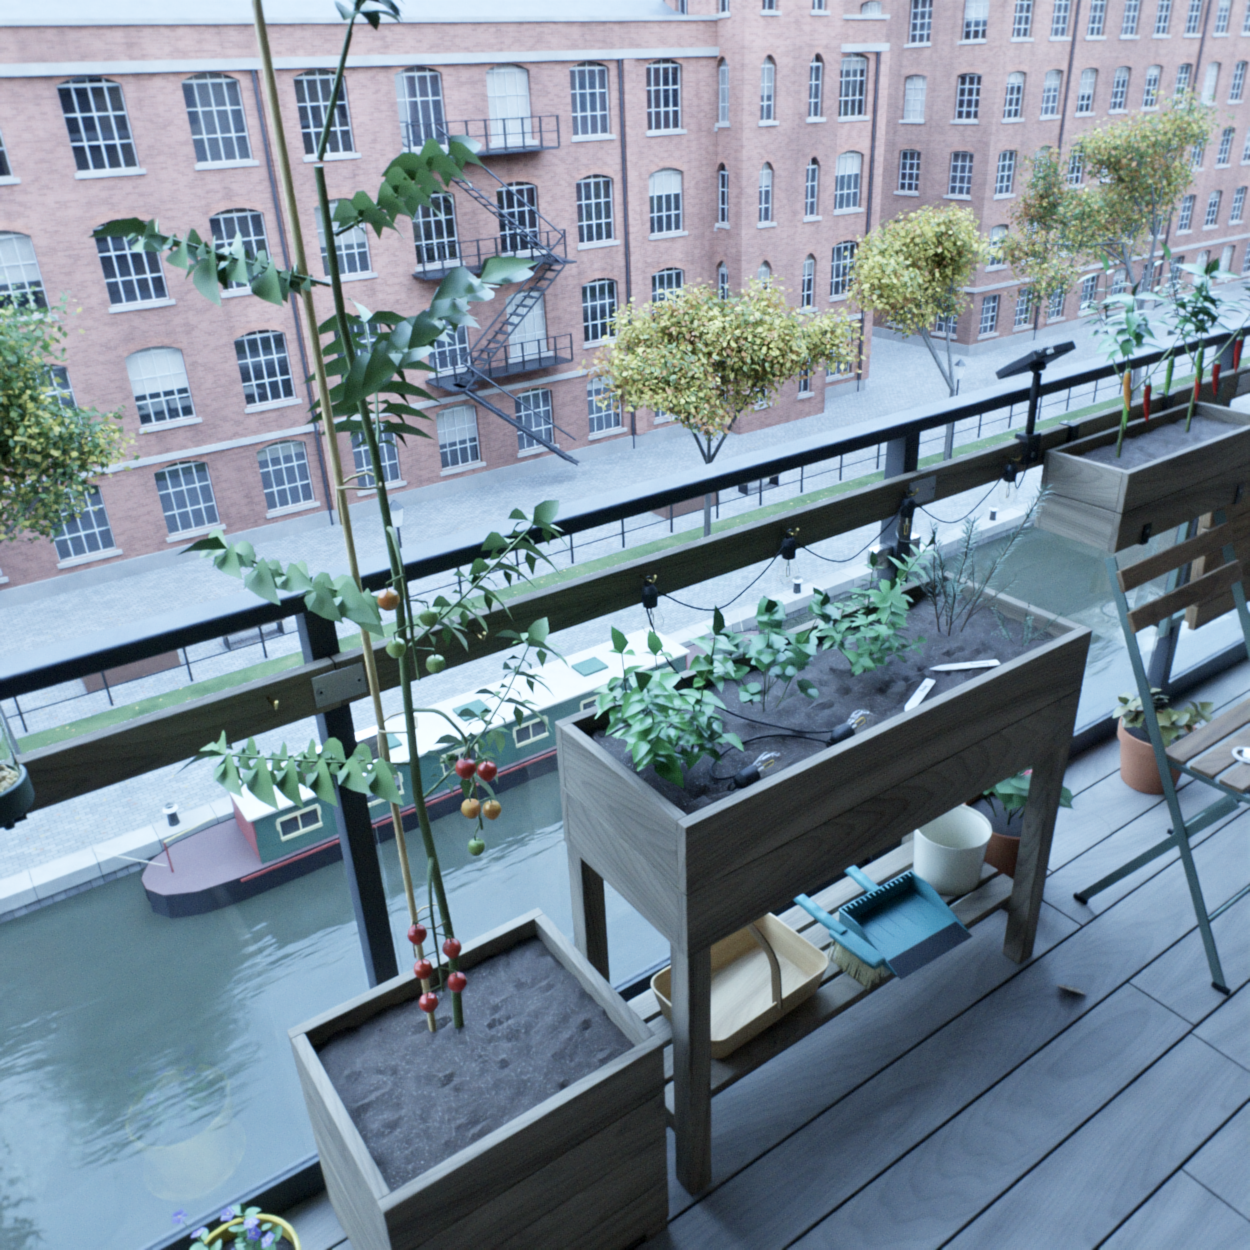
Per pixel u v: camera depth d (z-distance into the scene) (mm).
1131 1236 1711
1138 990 2161
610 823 1630
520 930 1787
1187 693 3160
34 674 1240
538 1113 1456
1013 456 2127
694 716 1556
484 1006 1673
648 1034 1569
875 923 2131
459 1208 1419
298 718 1433
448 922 1534
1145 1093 1946
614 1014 1628
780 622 1581
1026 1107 1929
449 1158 1400
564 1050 1592
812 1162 1847
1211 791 2736
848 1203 1778
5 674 1228
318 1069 1535
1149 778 2707
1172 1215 1739
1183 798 2714
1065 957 2248
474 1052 1593
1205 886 2424
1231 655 3261
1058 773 2026
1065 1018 2105
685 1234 1740
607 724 1735
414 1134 1470
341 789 1547
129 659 1298
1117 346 2064
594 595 1656
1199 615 2704
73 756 1276
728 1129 1910
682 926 1532
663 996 1957
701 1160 1774
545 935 1775
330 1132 1524
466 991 1705
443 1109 1505
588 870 1792
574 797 1714
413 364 1296
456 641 1537
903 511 1987
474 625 1545
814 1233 1734
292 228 1104
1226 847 2541
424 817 1424
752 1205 1781
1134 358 2341
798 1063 2032
